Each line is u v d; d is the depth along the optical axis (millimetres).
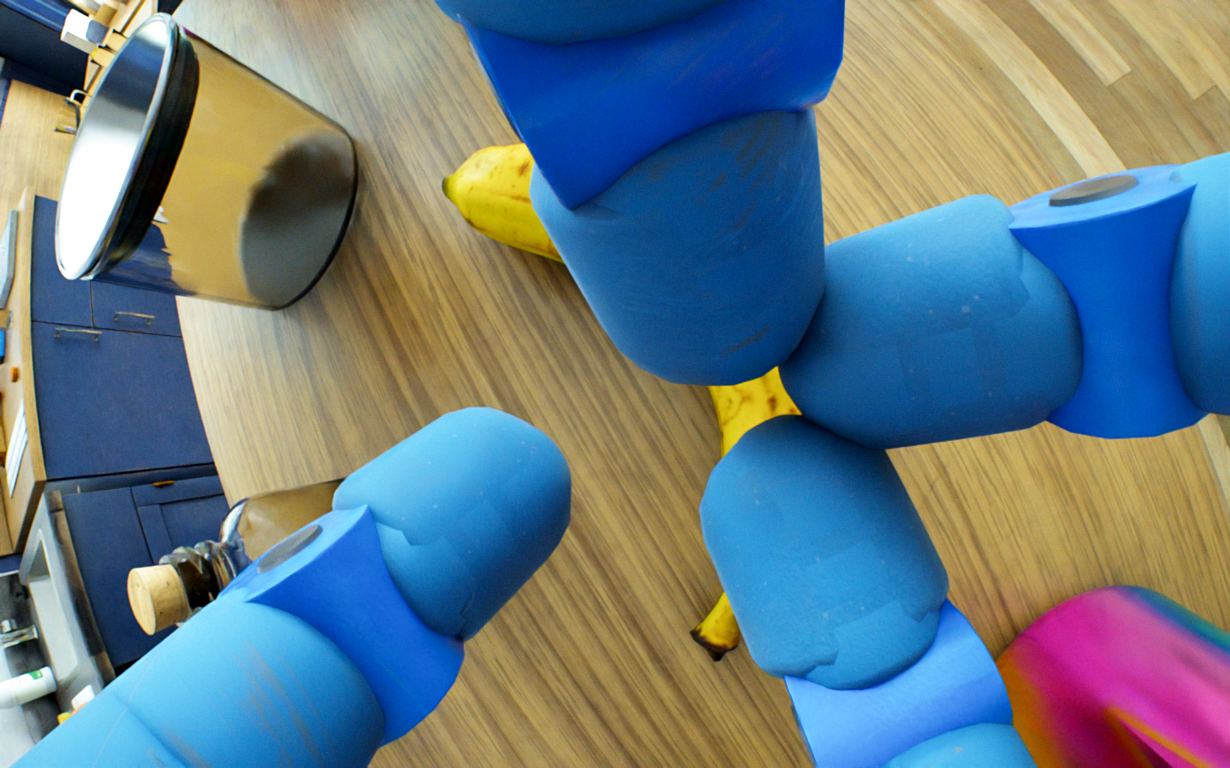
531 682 150
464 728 157
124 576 717
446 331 162
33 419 684
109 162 94
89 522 696
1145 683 61
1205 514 91
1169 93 800
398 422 167
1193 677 54
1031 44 932
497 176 122
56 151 1252
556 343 151
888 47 124
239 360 197
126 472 890
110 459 856
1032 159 112
